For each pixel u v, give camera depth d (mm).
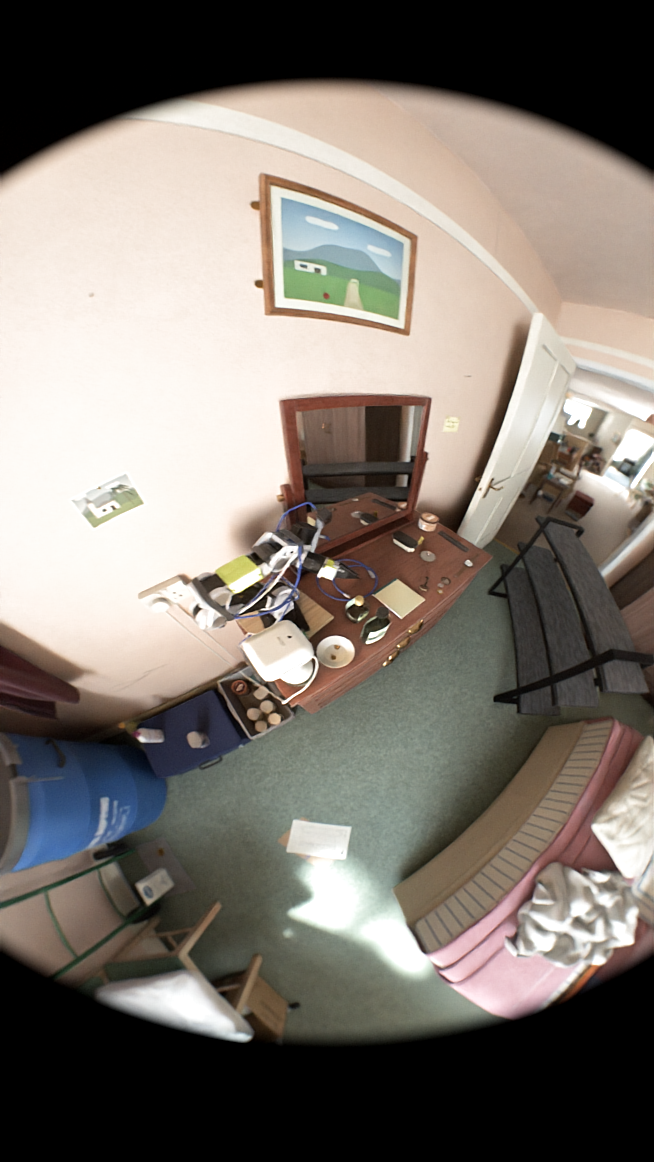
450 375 708
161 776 727
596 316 527
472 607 1741
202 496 554
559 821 344
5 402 155
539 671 1053
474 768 905
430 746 1038
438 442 973
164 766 769
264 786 884
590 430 6092
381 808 796
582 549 1051
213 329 294
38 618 409
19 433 204
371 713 1209
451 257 304
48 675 452
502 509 1820
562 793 458
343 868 542
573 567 941
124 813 464
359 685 1339
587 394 3681
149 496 466
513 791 681
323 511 539
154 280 165
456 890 286
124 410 315
